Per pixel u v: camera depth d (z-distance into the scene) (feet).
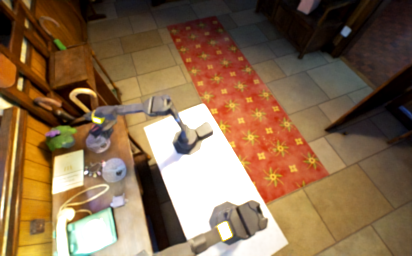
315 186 5.584
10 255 2.138
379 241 4.917
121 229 2.812
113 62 7.973
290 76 7.786
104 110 2.792
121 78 7.536
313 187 5.569
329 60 8.316
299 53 8.505
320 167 5.861
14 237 2.234
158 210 4.611
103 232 2.648
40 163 3.132
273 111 6.876
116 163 3.312
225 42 8.754
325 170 5.817
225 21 9.602
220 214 3.033
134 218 2.889
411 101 6.314
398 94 6.150
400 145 6.315
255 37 9.008
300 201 5.367
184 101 7.035
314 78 7.757
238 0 10.622
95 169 3.251
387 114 6.935
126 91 7.214
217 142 3.956
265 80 7.646
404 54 8.624
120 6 10.077
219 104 6.981
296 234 4.957
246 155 6.007
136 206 2.973
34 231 2.512
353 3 6.727
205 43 8.689
